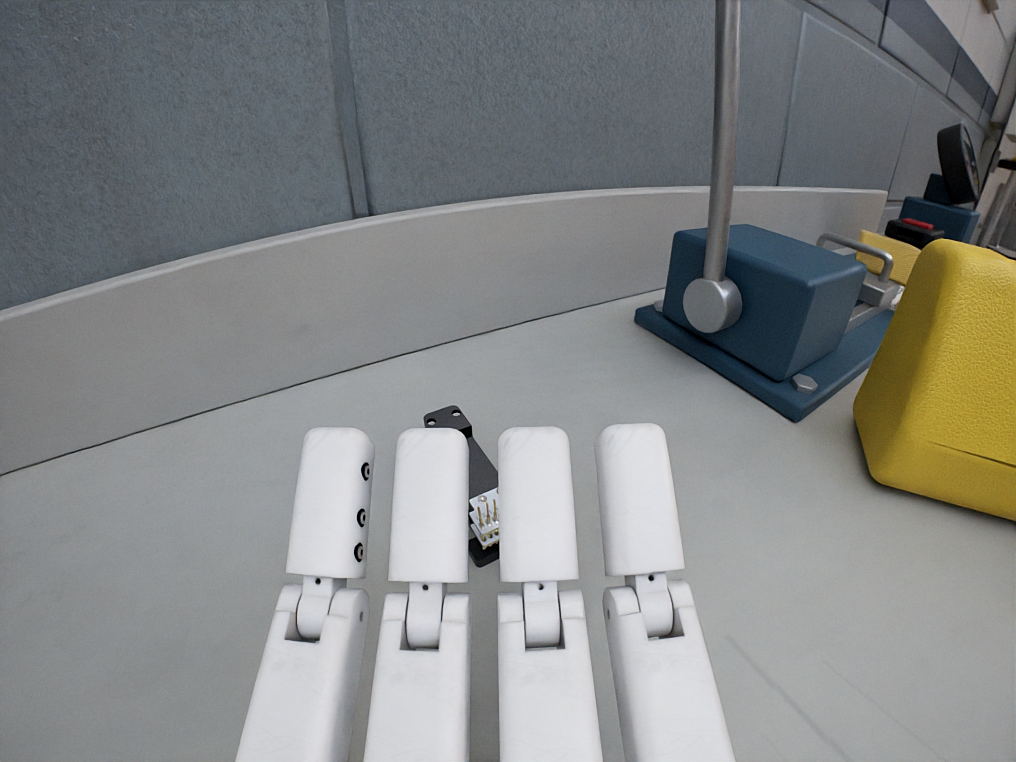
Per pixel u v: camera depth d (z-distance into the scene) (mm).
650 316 283
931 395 129
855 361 228
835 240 309
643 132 293
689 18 258
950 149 355
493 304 280
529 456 75
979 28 519
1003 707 76
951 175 364
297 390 234
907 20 388
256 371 220
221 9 142
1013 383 112
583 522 156
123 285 162
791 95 353
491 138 244
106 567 126
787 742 83
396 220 221
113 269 171
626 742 51
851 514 147
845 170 469
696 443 191
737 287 210
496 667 110
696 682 52
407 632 61
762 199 368
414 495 71
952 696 82
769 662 103
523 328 295
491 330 290
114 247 167
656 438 77
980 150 854
